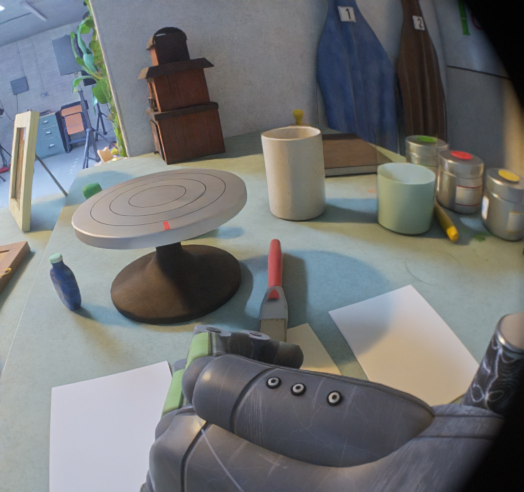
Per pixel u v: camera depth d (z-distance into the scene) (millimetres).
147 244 304
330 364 255
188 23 920
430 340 231
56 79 6698
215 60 971
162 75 784
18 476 223
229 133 1069
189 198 351
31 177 795
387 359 236
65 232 640
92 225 345
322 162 457
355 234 417
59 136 6735
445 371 197
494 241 300
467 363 190
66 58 4006
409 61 905
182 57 807
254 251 442
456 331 225
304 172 450
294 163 447
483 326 212
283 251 426
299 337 293
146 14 903
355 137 751
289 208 481
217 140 874
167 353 321
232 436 78
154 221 320
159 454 90
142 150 1079
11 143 7182
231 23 921
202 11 904
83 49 2817
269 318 308
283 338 283
